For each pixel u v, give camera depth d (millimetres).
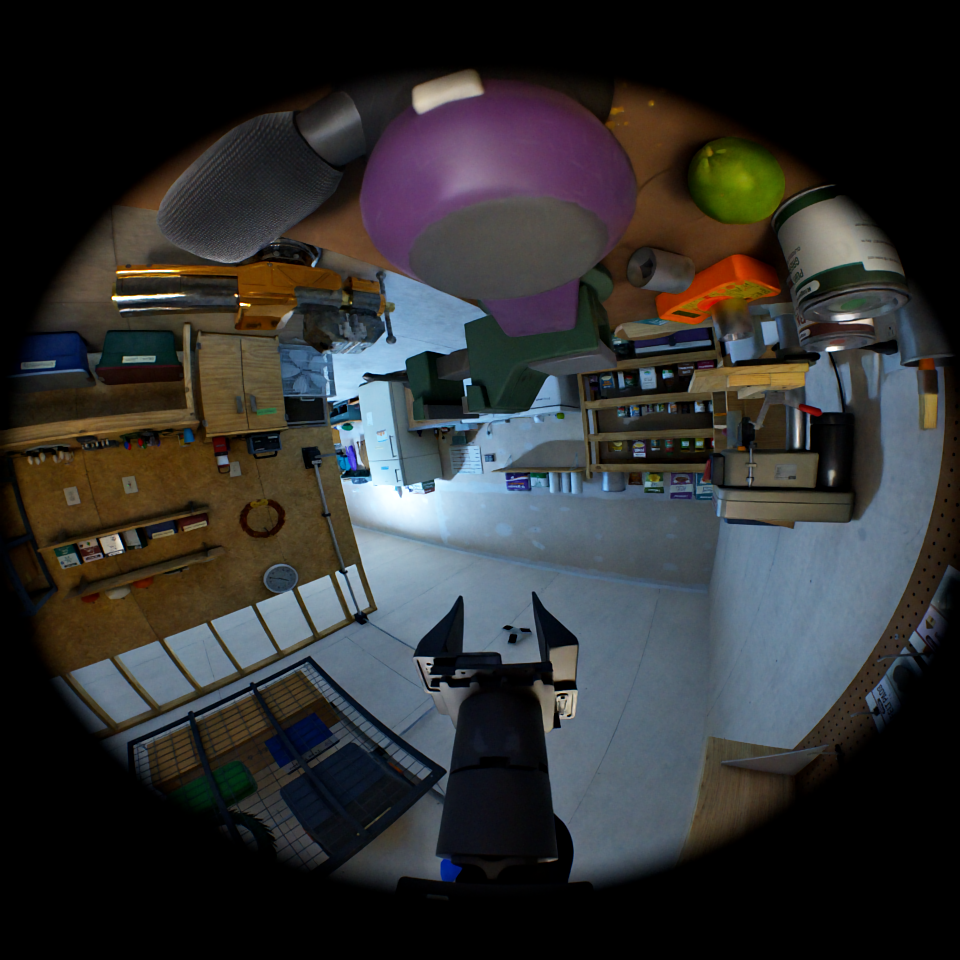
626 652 1964
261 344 1628
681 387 2340
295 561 2282
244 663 1939
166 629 1364
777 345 523
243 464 1939
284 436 2204
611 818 716
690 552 2617
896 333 221
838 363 434
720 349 1730
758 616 948
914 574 198
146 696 1108
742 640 1068
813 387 588
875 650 231
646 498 2794
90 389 1006
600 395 2610
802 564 653
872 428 348
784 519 509
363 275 1229
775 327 769
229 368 1485
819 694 353
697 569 2597
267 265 773
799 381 365
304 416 2311
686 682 1509
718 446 1200
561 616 2614
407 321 1955
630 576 3067
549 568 3691
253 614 2792
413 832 717
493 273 83
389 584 3597
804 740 292
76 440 816
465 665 163
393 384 3566
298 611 2920
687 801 697
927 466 207
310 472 2413
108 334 874
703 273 224
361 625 2676
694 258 203
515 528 3875
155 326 1059
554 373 338
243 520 1870
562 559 3558
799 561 678
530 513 3680
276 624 2625
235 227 78
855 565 385
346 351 1213
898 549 262
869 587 321
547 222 56
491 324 303
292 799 568
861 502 392
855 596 359
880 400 311
